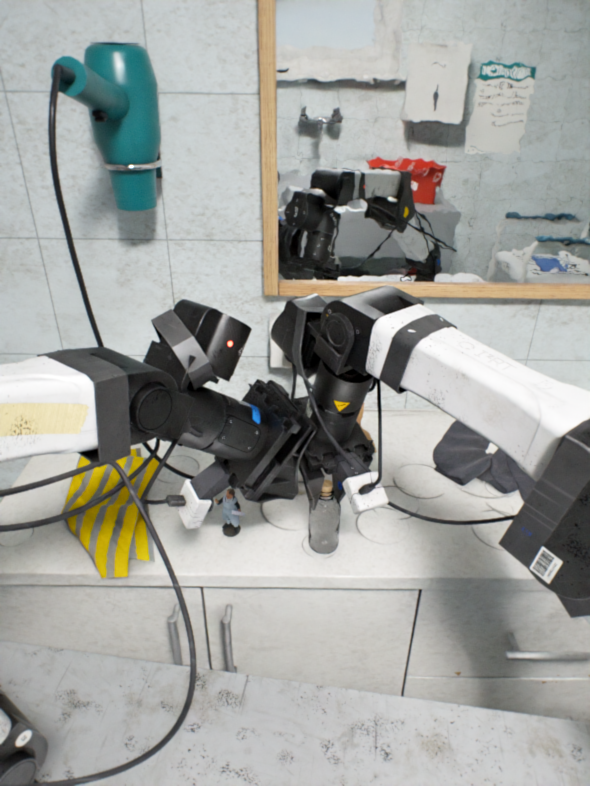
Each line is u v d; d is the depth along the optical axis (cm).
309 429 53.4
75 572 68.0
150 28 72.7
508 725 56.6
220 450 51.0
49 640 76.2
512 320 93.0
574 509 36.7
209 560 69.8
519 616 73.2
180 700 58.5
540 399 39.1
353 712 57.6
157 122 71.2
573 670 78.9
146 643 76.4
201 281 89.9
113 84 64.5
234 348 48.3
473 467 83.9
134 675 60.9
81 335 94.8
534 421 38.8
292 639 75.8
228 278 89.6
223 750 54.3
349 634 75.2
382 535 73.9
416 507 78.7
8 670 61.2
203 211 84.4
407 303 50.8
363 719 57.0
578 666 78.4
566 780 52.3
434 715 57.4
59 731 55.7
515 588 68.7
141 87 67.2
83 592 71.3
